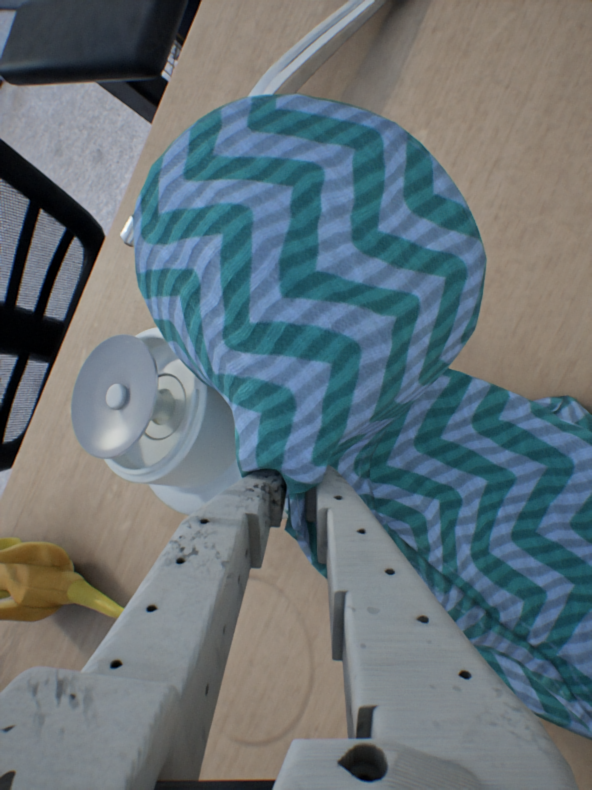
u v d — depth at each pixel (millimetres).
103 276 333
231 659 238
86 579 294
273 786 60
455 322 121
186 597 88
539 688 173
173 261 114
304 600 225
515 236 207
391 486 141
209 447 146
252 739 226
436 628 82
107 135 1689
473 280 121
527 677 176
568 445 142
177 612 86
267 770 220
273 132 111
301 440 107
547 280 198
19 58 574
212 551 97
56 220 769
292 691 221
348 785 53
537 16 218
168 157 114
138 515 283
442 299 117
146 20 468
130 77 494
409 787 54
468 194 220
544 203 203
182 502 166
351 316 107
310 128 111
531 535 147
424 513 139
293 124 111
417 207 114
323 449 107
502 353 202
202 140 112
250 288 106
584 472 142
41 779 53
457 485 147
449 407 143
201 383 143
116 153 1648
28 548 279
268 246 105
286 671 224
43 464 331
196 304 112
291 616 227
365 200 110
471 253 120
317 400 106
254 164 109
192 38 330
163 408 153
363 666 76
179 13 479
